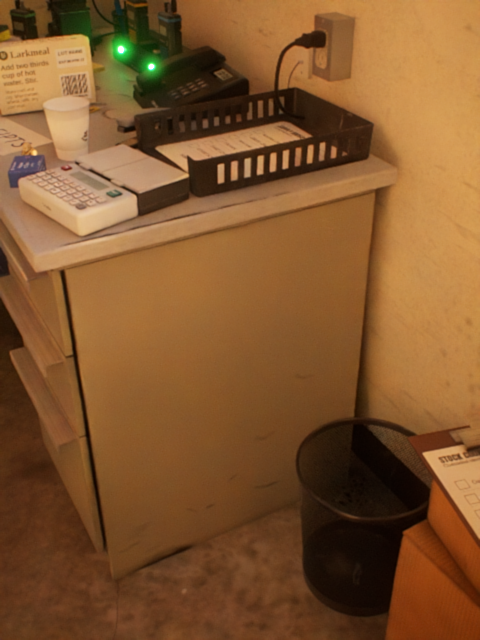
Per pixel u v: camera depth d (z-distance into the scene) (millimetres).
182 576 1505
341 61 1396
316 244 1326
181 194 1183
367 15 1333
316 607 1443
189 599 1460
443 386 1429
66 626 1414
